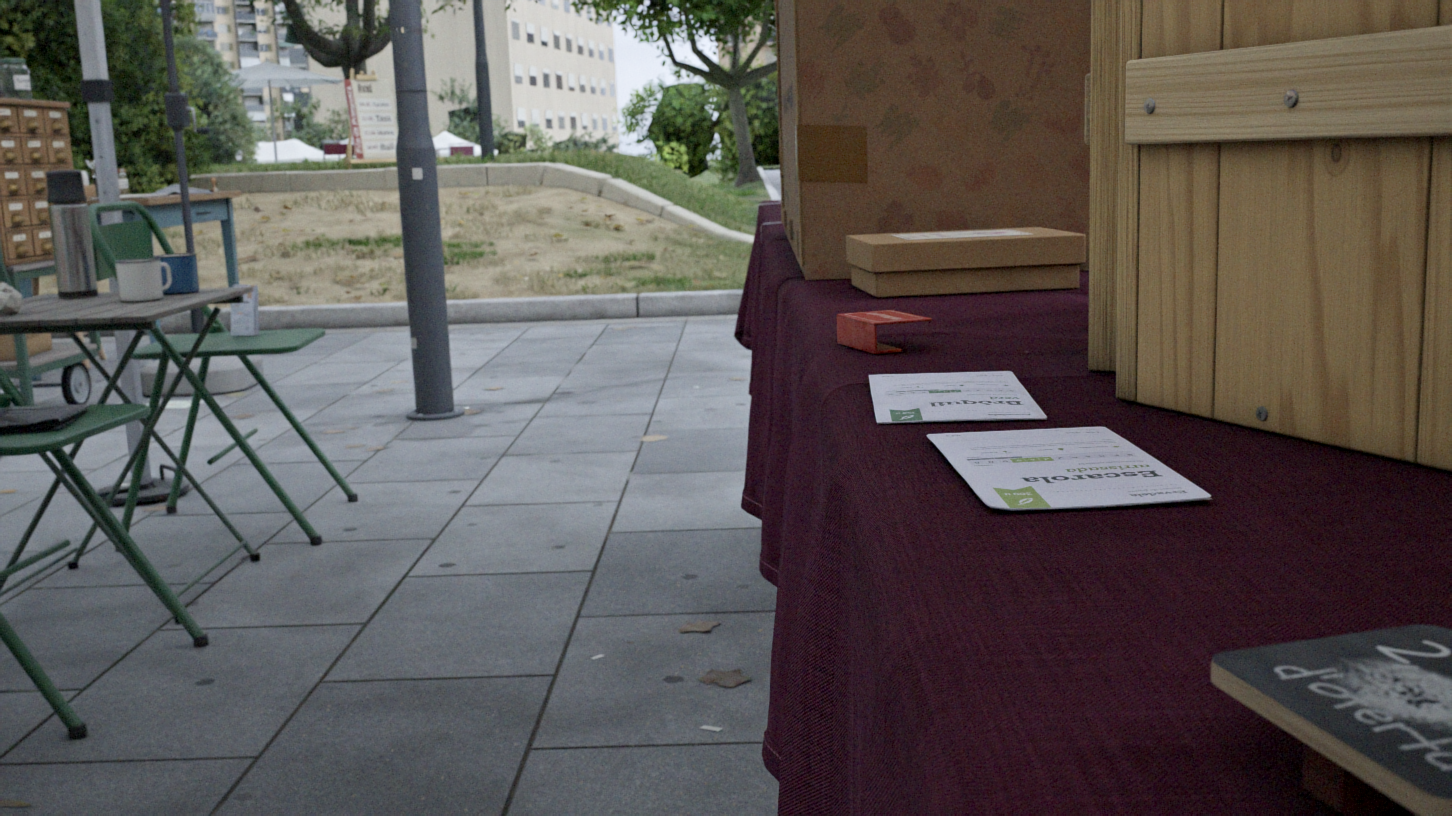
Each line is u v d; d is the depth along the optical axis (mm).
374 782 1994
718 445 4191
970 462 500
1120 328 615
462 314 7516
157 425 4869
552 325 7315
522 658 2468
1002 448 519
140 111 10777
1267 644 321
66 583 3023
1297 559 384
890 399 635
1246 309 546
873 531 445
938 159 1220
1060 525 426
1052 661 316
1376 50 469
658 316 7500
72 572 3105
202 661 2512
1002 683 304
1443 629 275
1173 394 589
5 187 4759
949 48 1203
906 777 310
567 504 3549
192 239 5554
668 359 5970
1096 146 678
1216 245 558
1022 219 1228
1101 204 681
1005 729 280
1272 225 529
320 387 5573
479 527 3359
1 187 4733
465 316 7517
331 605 2803
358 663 2472
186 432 3568
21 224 4855
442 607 2766
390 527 3389
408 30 4583
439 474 3942
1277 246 528
